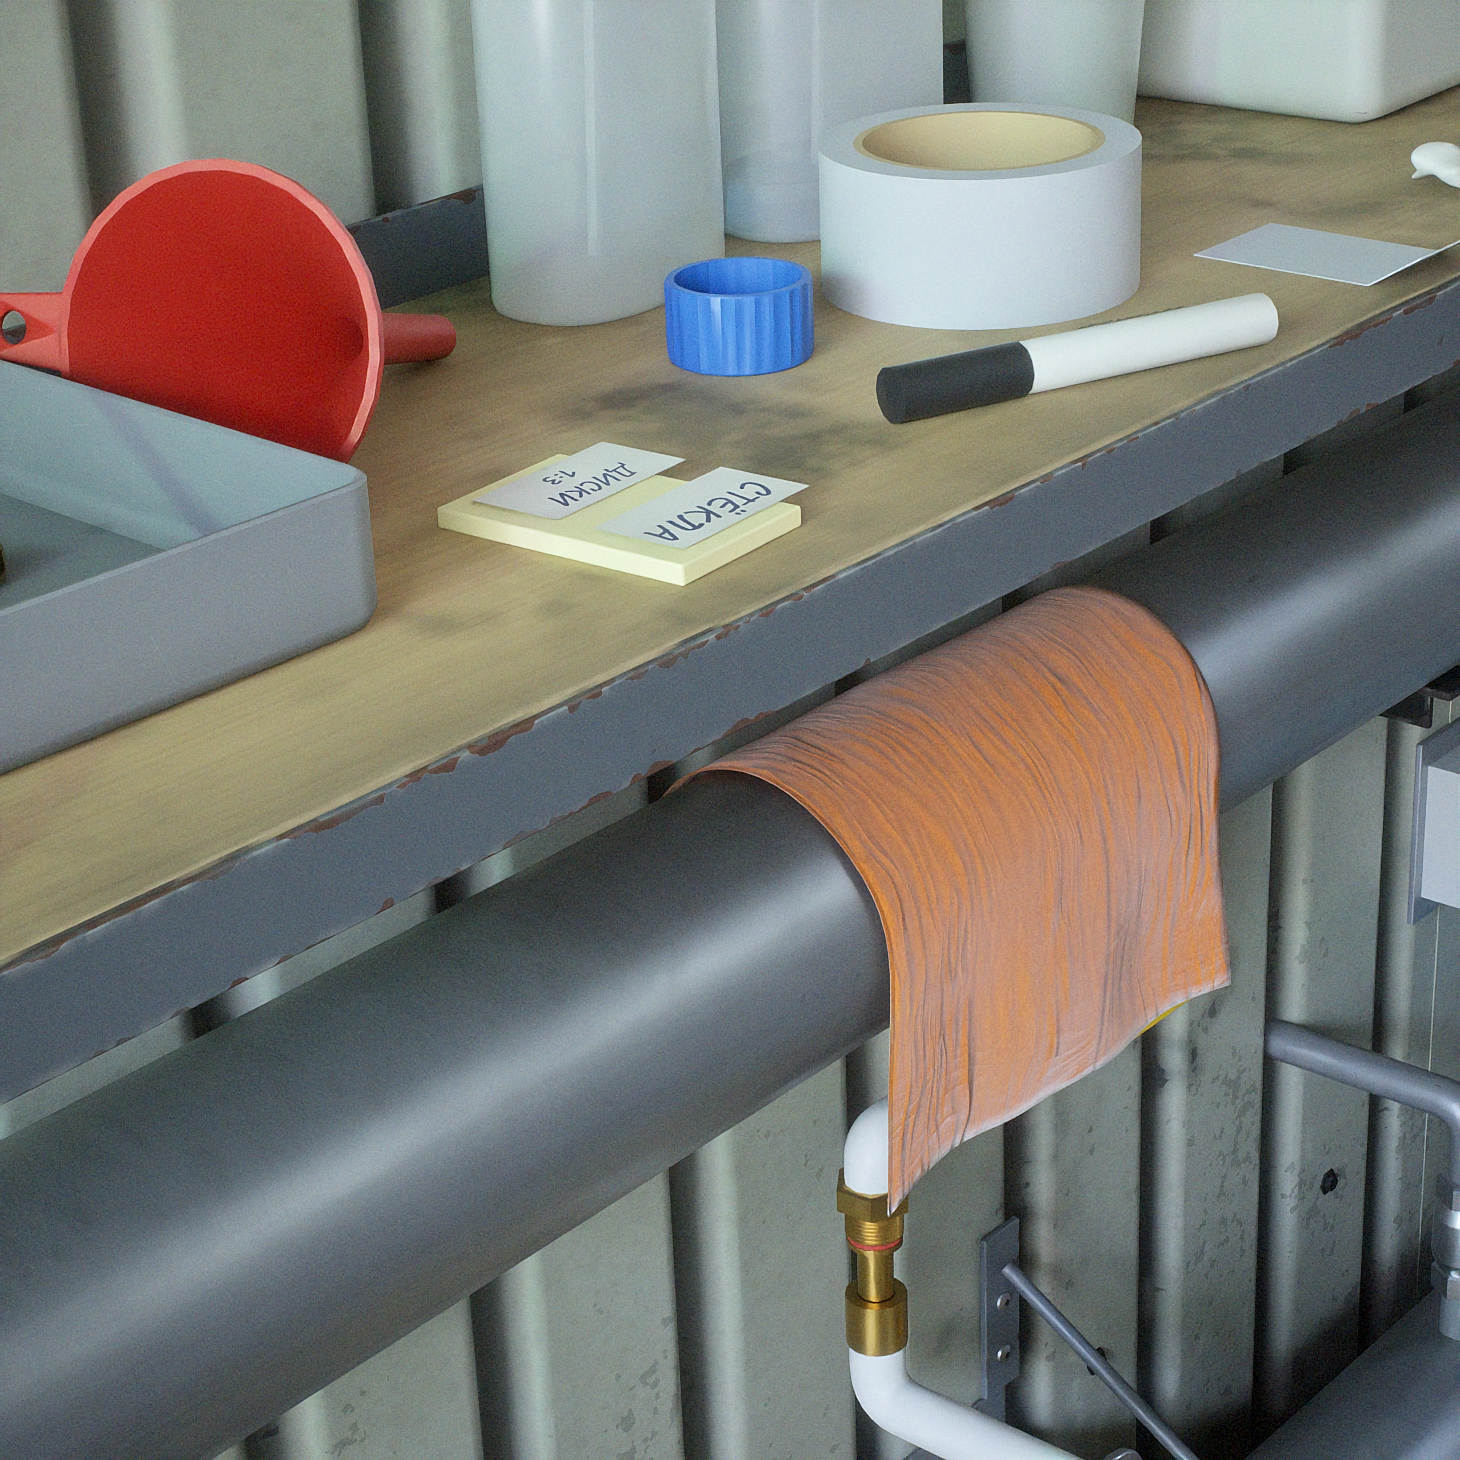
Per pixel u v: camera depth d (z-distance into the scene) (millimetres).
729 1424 1378
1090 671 1184
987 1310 1506
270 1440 1167
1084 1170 1555
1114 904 1180
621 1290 1289
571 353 996
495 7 1062
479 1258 957
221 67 979
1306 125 1231
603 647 774
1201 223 1107
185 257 894
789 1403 1404
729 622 790
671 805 1080
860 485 874
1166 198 1139
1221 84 1246
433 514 865
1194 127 1235
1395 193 1134
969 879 1108
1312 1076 1721
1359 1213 1808
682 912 1026
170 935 666
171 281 897
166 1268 869
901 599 838
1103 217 1002
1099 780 1163
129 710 735
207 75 976
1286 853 1654
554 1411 1274
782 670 806
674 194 1147
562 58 1092
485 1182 948
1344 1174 1781
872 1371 1364
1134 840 1184
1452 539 1348
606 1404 1300
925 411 916
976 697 1151
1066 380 938
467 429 931
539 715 740
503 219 1083
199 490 827
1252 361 962
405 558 835
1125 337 944
